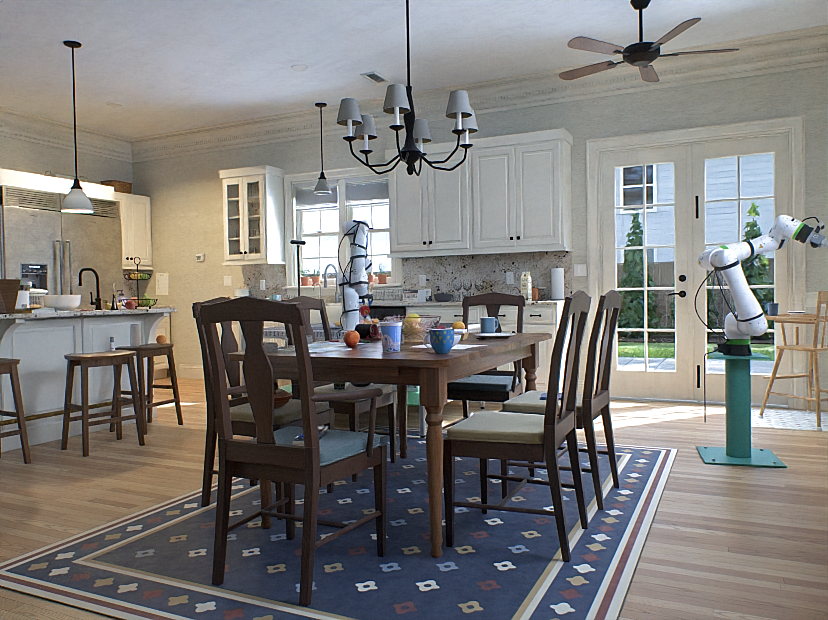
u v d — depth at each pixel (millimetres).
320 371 2628
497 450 2540
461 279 6736
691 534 2728
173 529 2879
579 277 6247
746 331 3762
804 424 4869
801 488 3326
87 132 7949
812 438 4422
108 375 5209
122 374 5328
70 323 4912
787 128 5484
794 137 5451
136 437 4837
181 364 8416
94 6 4571
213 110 7157
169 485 3578
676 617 2039
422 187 6541
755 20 5009
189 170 8278
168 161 8424
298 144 7568
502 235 6204
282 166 7671
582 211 6219
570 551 2557
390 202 6702
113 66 5753
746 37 5345
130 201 8234
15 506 3259
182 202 8342
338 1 4560
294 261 7636
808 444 4255
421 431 4637
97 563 2522
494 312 4356
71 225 7111
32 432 4626
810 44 5336
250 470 2344
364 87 6457
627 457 3983
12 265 6527
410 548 2616
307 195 7552
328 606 2140
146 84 6251
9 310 4380
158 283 8555
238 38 5180
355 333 3041
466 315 4413
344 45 5364
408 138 3244
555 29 5113
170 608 2145
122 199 8132
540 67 5972
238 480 3632
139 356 4959
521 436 2516
